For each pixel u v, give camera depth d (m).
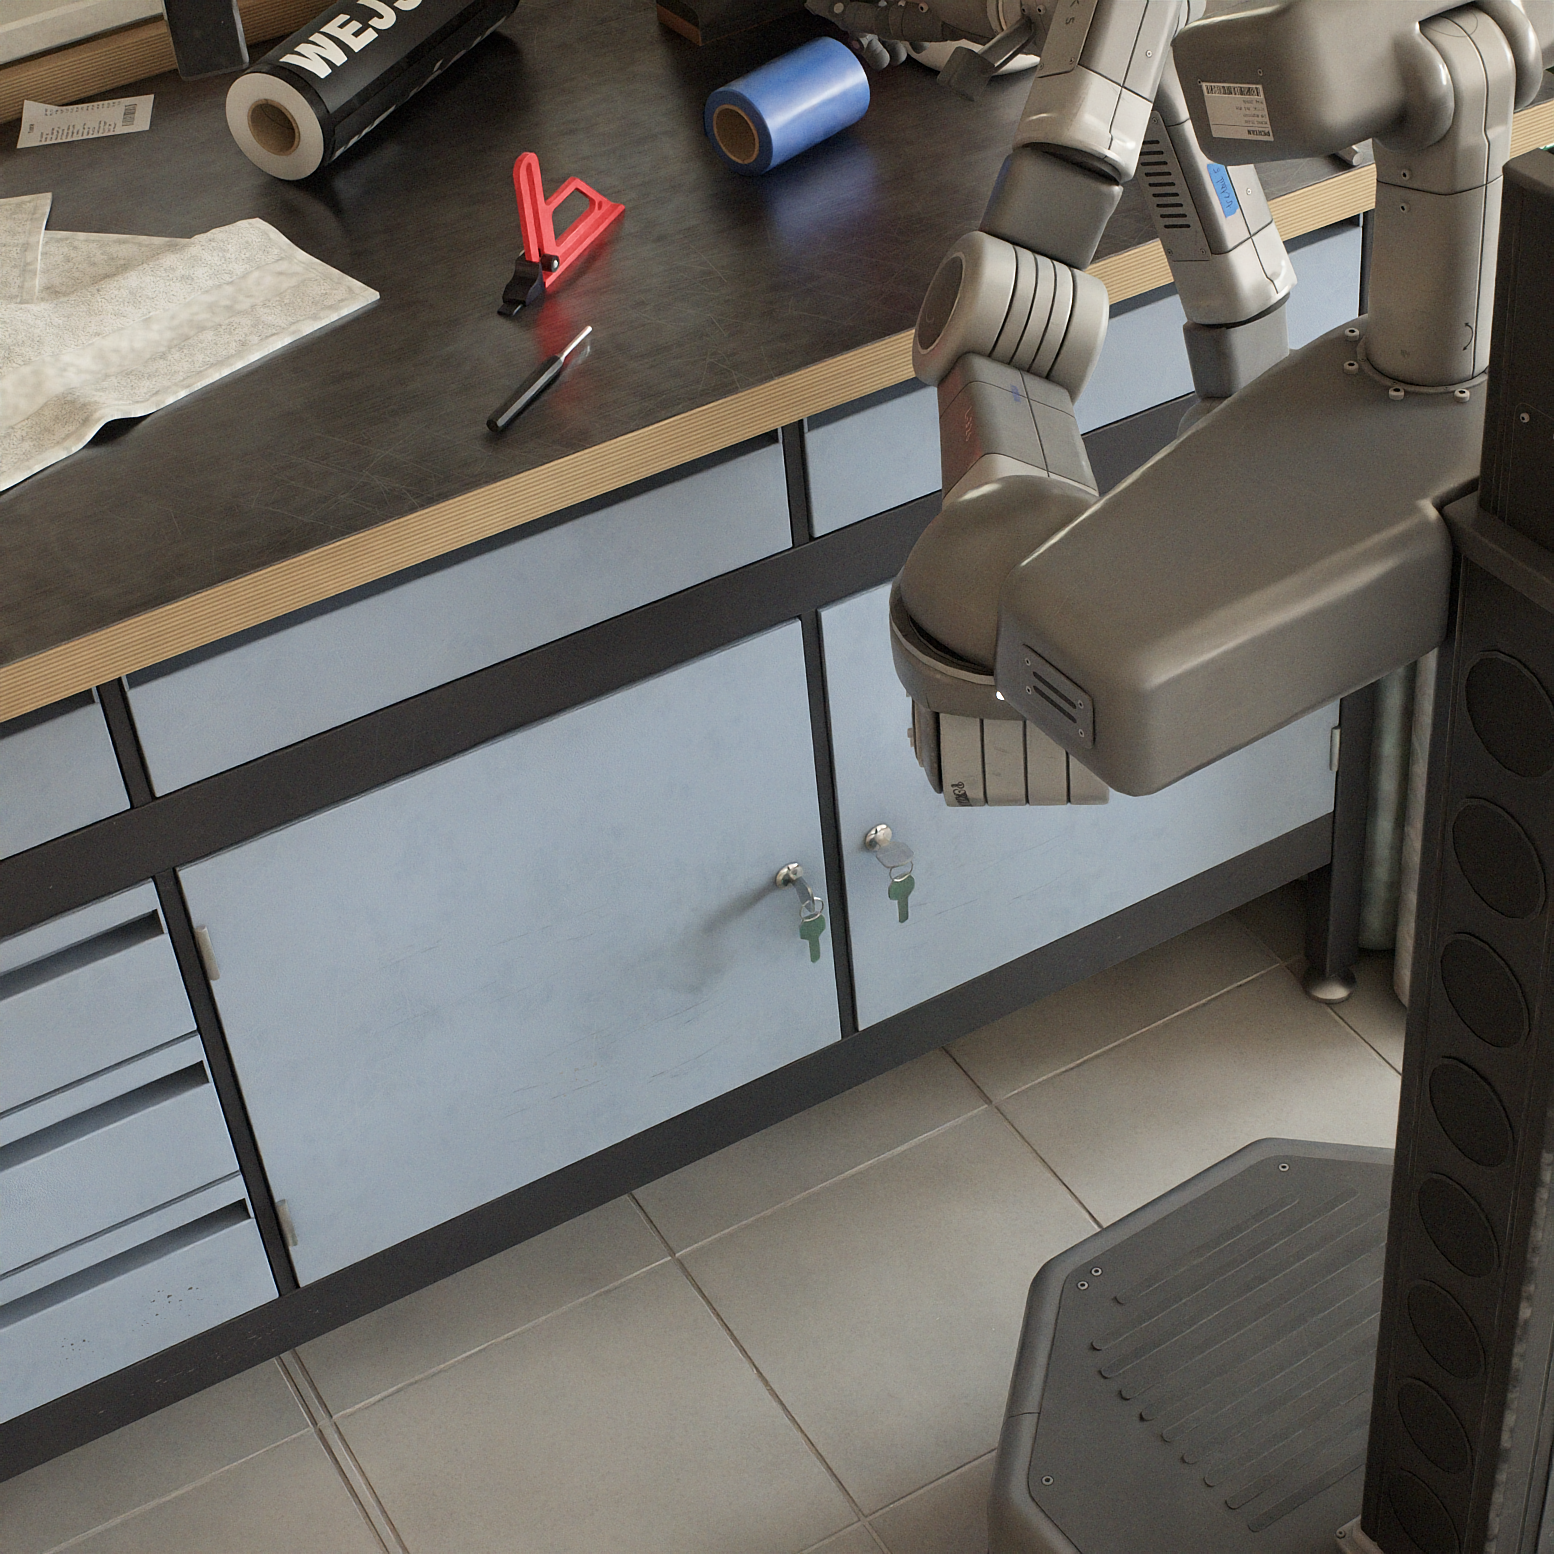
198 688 1.714
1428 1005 1.454
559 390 1.773
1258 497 1.284
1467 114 1.251
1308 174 1.917
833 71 1.962
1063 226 1.603
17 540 1.692
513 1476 2.172
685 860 2.001
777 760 1.994
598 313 1.842
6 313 1.845
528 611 1.811
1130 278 1.869
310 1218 2.005
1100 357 1.943
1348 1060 2.441
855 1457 2.162
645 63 2.123
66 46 2.168
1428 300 1.313
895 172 1.960
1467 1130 1.467
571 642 1.845
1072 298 1.588
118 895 1.768
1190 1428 1.853
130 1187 1.903
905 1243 2.323
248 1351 2.048
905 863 2.063
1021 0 1.712
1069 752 1.265
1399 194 1.302
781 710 1.970
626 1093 2.100
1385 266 1.330
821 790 2.037
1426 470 1.291
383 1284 2.082
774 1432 2.186
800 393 1.781
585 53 2.145
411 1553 2.123
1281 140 1.246
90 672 1.627
